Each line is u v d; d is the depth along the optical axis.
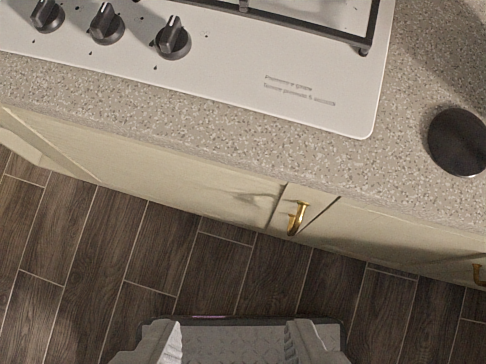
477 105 0.423
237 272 1.260
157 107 0.420
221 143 0.411
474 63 0.435
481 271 0.815
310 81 0.422
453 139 0.406
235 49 0.430
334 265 1.264
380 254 1.006
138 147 0.628
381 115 0.419
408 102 0.422
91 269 1.259
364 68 0.426
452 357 1.190
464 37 0.443
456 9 0.453
